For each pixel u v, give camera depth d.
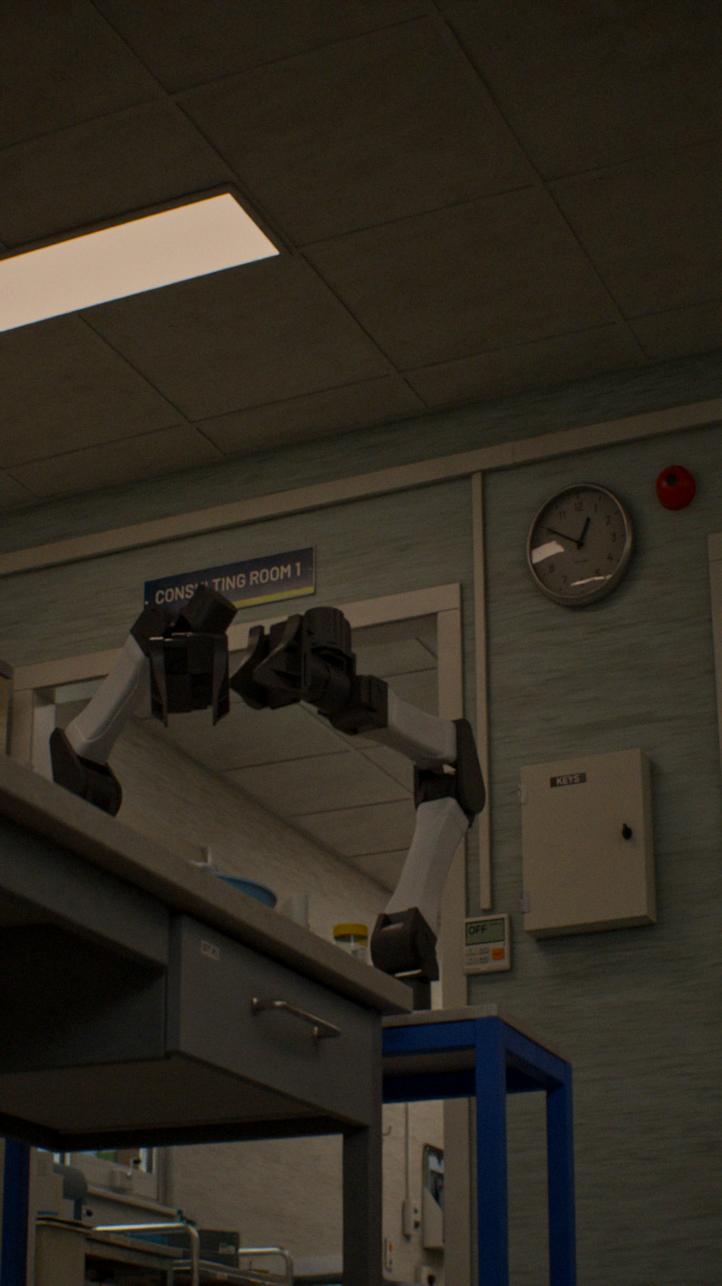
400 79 4.042
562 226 4.502
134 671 3.104
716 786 4.667
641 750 4.696
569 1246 2.795
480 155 4.275
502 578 5.057
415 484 5.223
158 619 3.080
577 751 4.840
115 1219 6.753
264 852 8.178
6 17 3.854
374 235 4.552
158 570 5.510
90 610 5.570
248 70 4.007
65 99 4.094
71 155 4.270
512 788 4.885
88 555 5.608
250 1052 2.223
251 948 2.286
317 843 8.661
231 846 7.916
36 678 5.569
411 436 5.288
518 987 4.735
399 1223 8.947
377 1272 2.458
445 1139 4.690
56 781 3.127
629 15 3.852
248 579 5.369
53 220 4.491
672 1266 4.391
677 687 4.777
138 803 7.282
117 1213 6.771
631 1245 4.444
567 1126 2.847
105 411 5.287
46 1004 2.161
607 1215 4.487
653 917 4.612
